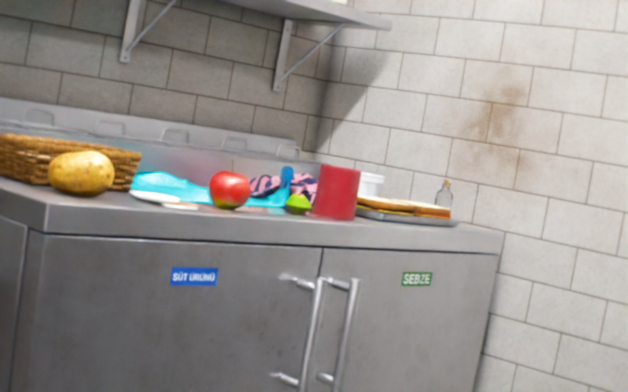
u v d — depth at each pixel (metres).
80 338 1.532
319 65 2.823
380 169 2.709
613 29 2.273
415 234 2.094
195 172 2.236
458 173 2.542
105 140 2.049
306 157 2.848
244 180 1.794
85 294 1.527
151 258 1.609
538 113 2.397
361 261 1.984
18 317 1.502
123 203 1.610
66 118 2.247
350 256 1.958
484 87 2.504
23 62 2.155
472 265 2.266
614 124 2.261
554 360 2.326
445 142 2.574
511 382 2.400
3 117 2.128
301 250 1.856
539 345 2.356
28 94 2.179
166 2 2.408
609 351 2.233
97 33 2.282
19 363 1.489
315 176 2.515
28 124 2.007
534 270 2.380
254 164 2.360
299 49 2.757
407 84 2.665
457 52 2.564
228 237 1.722
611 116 2.267
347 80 2.804
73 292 1.510
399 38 2.692
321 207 1.988
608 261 2.251
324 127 2.850
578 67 2.331
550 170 2.367
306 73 2.792
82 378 1.547
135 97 2.393
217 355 1.749
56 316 1.494
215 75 2.560
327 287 1.925
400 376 2.143
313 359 1.839
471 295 2.284
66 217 1.479
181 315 1.674
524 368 2.379
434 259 2.157
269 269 1.805
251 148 2.673
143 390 1.641
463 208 2.526
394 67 2.697
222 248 1.716
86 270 1.521
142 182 2.004
